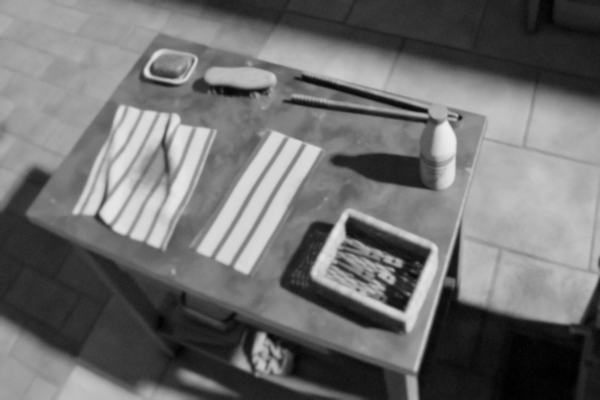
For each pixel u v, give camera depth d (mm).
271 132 1361
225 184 1272
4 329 1827
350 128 1367
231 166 1303
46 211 1224
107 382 1730
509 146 2317
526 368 1756
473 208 2140
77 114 2464
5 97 2534
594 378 1311
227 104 1421
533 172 2233
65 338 1819
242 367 1589
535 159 2272
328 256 1127
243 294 1107
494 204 2148
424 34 2735
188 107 1417
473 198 2168
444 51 2663
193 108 1415
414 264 1122
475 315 1878
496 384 1724
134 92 1451
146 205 1233
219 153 1327
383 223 1129
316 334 1055
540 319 1861
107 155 1319
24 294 1916
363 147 1331
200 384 1737
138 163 1309
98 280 1963
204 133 1363
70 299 1911
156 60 1468
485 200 2161
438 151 1169
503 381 1730
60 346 1799
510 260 2002
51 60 2684
